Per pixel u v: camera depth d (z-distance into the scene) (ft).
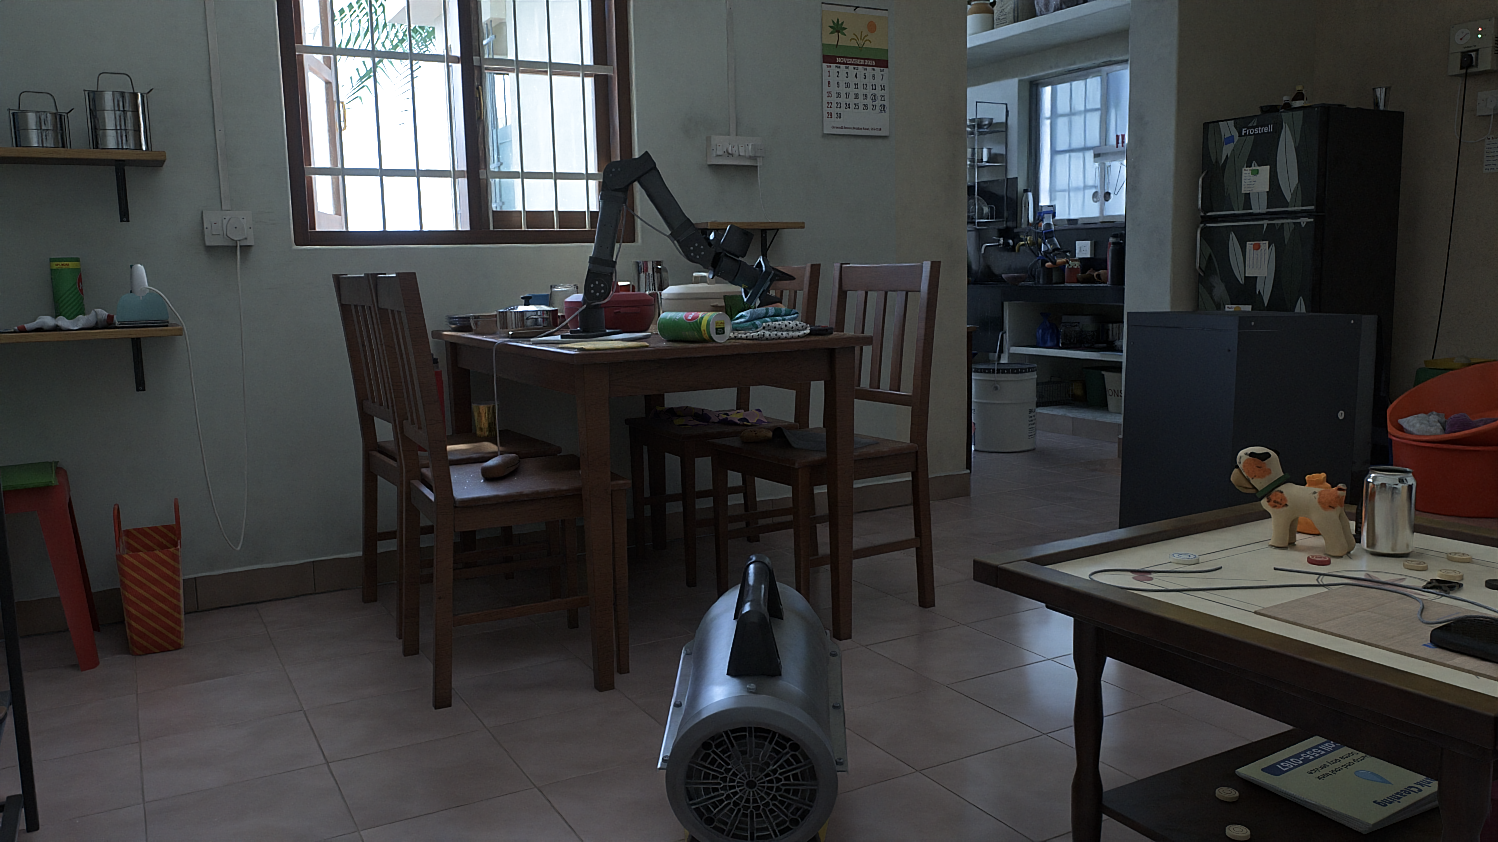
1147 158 16.345
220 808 6.518
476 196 11.349
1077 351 19.408
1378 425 10.401
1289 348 9.856
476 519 7.920
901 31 13.481
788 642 5.811
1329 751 5.631
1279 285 15.010
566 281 11.791
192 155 9.997
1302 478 10.098
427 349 7.622
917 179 13.822
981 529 12.876
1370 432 10.371
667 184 12.227
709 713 5.110
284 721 7.772
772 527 10.552
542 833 6.146
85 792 6.761
